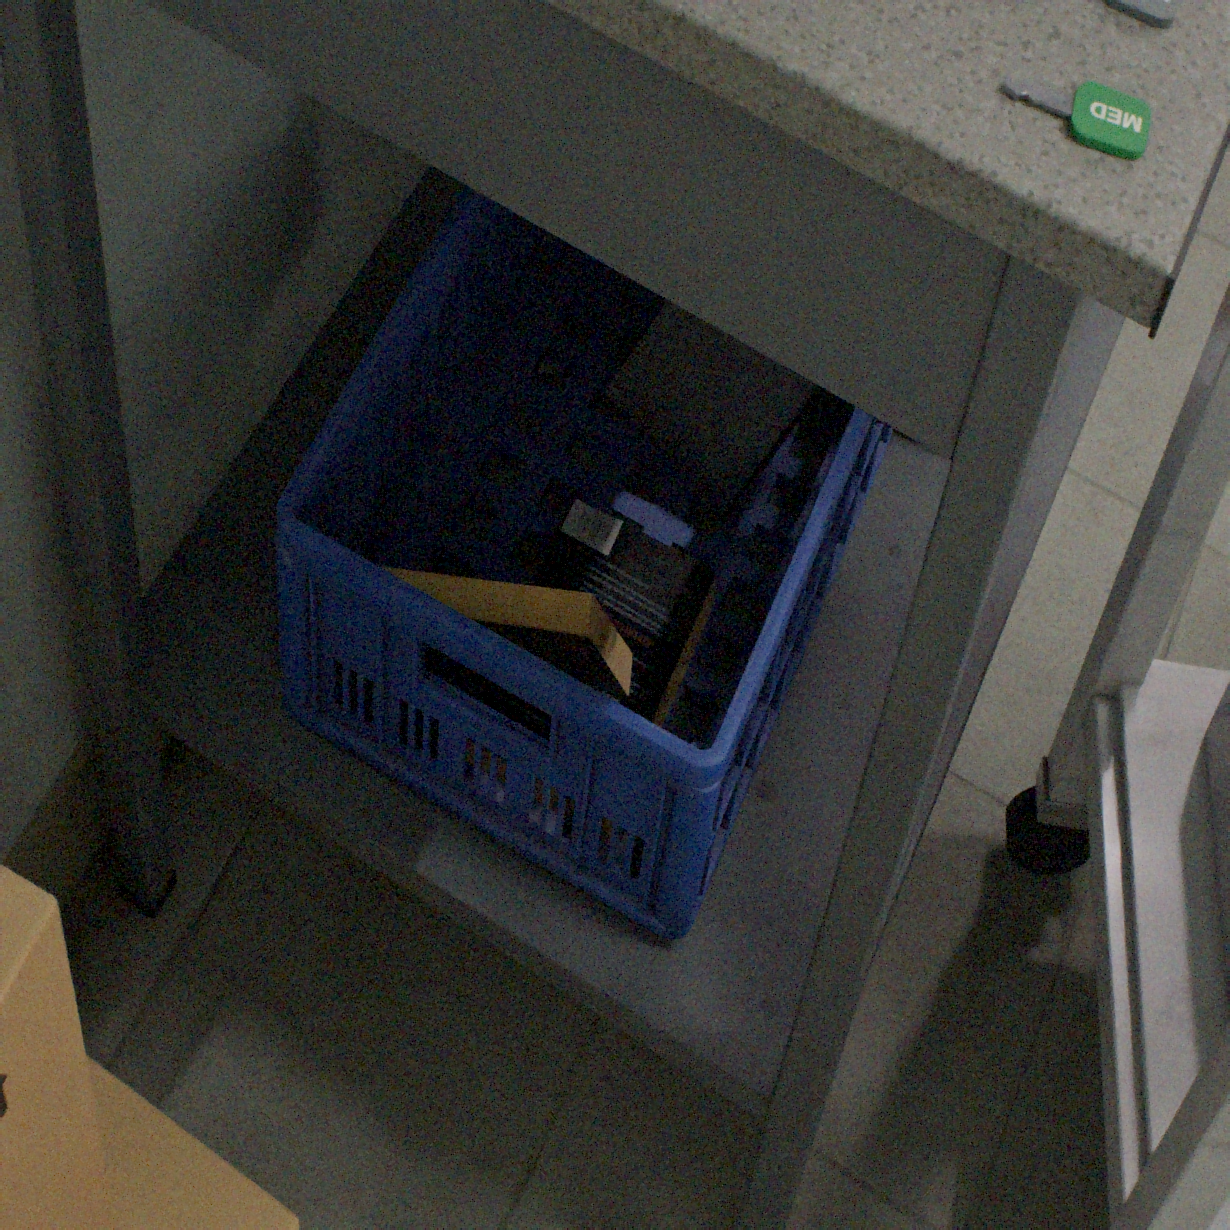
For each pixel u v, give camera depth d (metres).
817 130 0.765
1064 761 1.541
